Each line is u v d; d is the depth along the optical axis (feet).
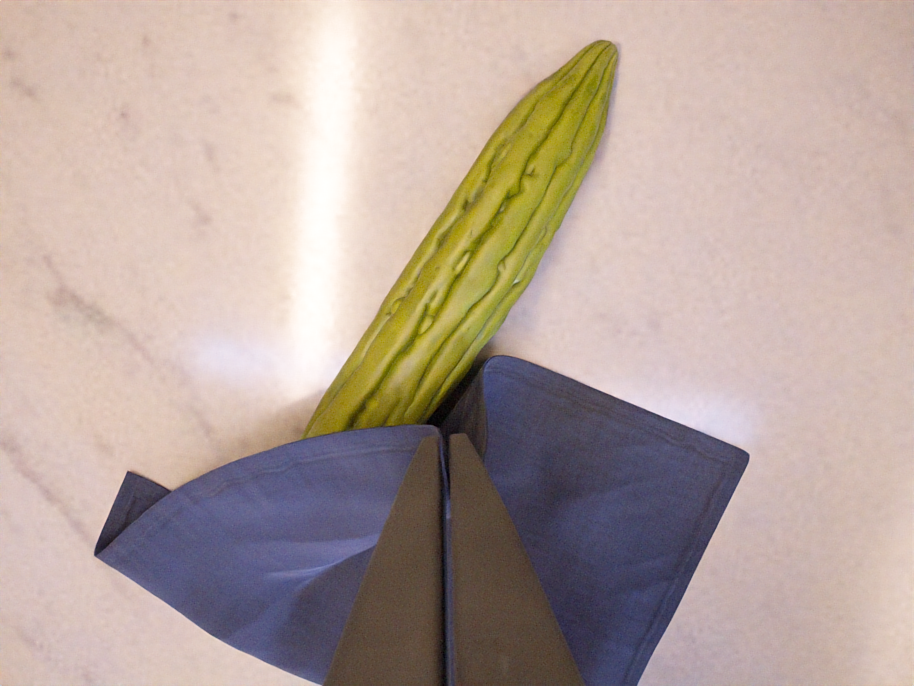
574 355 0.829
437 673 0.417
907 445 0.820
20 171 0.838
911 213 0.784
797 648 0.862
